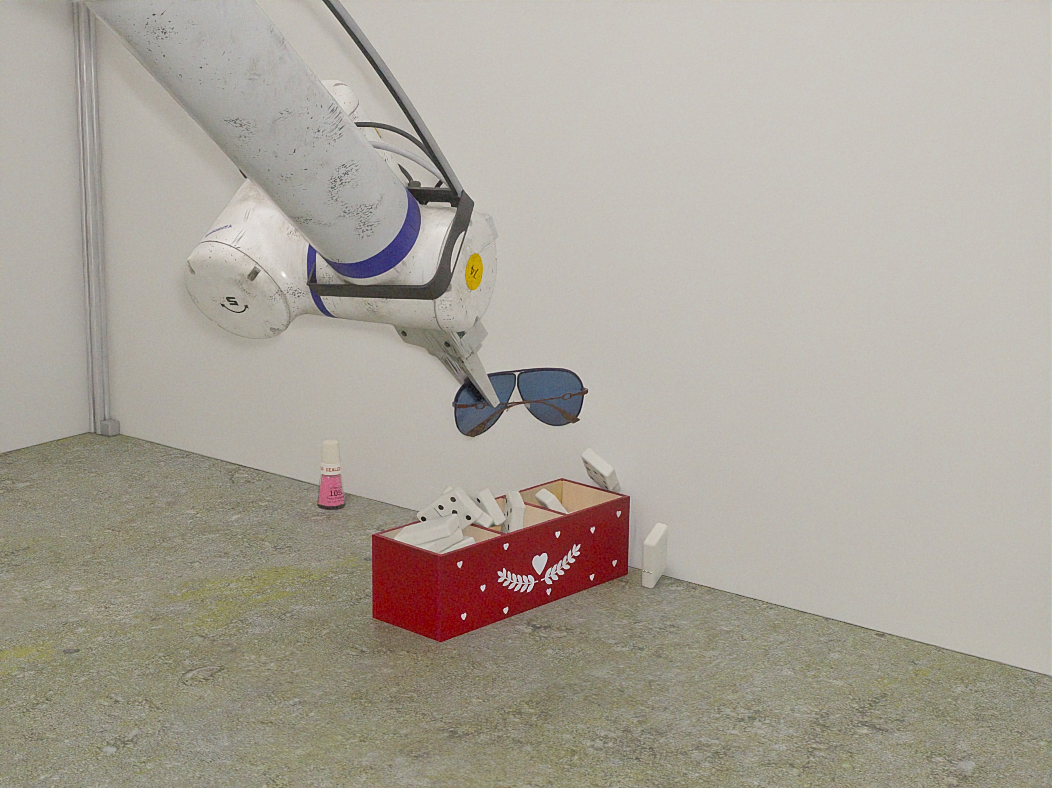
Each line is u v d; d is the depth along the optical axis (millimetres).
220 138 1364
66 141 2438
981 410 1768
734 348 1921
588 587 1982
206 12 1256
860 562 1875
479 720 1657
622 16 1932
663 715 1673
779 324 1884
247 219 1612
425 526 1864
